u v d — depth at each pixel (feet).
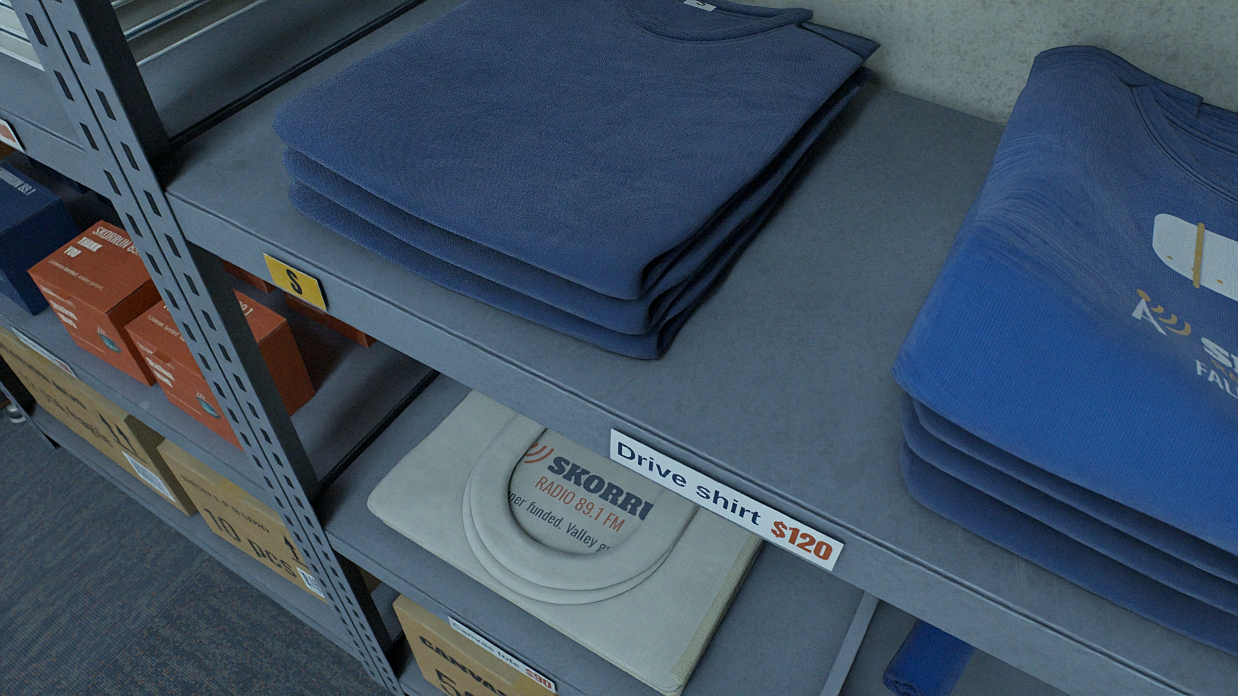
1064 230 1.154
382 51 1.779
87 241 3.156
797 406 1.387
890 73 2.146
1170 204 1.358
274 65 2.101
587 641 2.421
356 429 3.106
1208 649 1.110
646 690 2.479
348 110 1.612
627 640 2.416
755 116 1.658
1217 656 1.104
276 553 3.960
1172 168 1.444
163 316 2.894
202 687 4.159
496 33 1.863
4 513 4.796
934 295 1.082
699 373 1.431
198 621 4.394
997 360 1.033
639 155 1.563
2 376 4.724
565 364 1.439
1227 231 1.322
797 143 1.708
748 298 1.558
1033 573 1.187
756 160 1.551
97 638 4.310
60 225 3.391
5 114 1.960
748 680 2.505
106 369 3.274
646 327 1.374
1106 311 1.021
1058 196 1.196
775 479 1.289
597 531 2.659
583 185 1.490
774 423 1.362
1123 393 0.963
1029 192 1.191
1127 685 1.119
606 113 1.673
